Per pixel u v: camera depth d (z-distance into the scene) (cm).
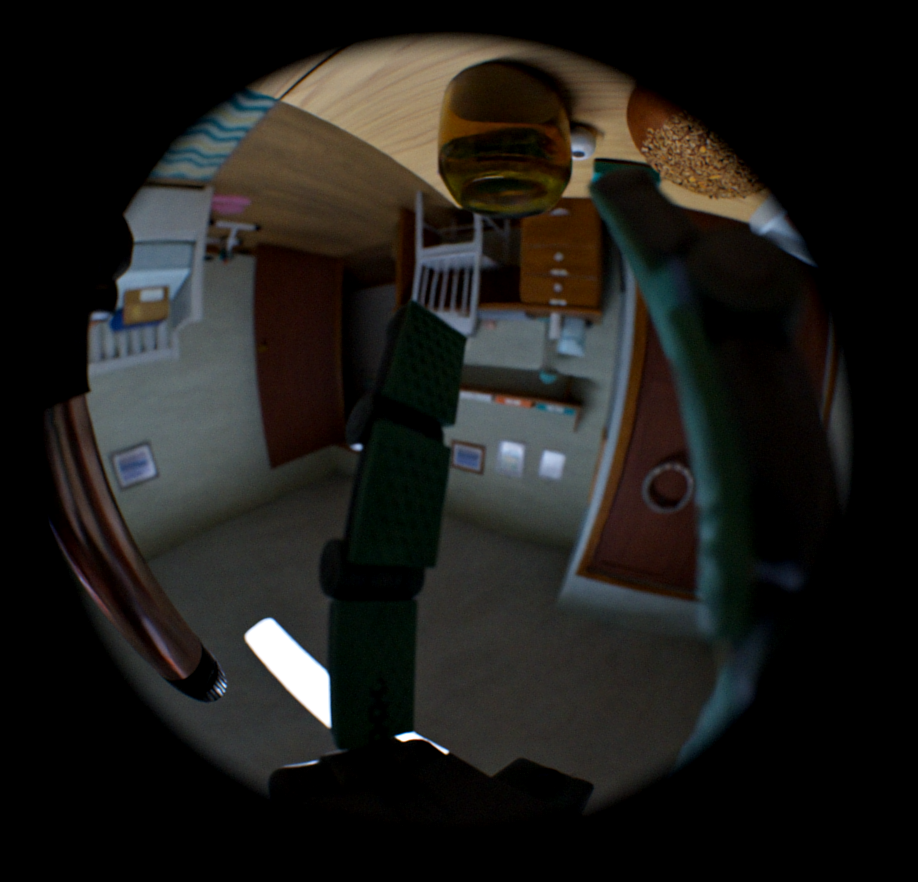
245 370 205.7
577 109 8.5
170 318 134.2
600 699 89.8
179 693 62.0
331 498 268.5
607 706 85.0
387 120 11.2
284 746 61.5
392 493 6.5
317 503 257.5
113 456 110.5
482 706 95.2
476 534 228.5
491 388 195.9
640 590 120.2
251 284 186.6
